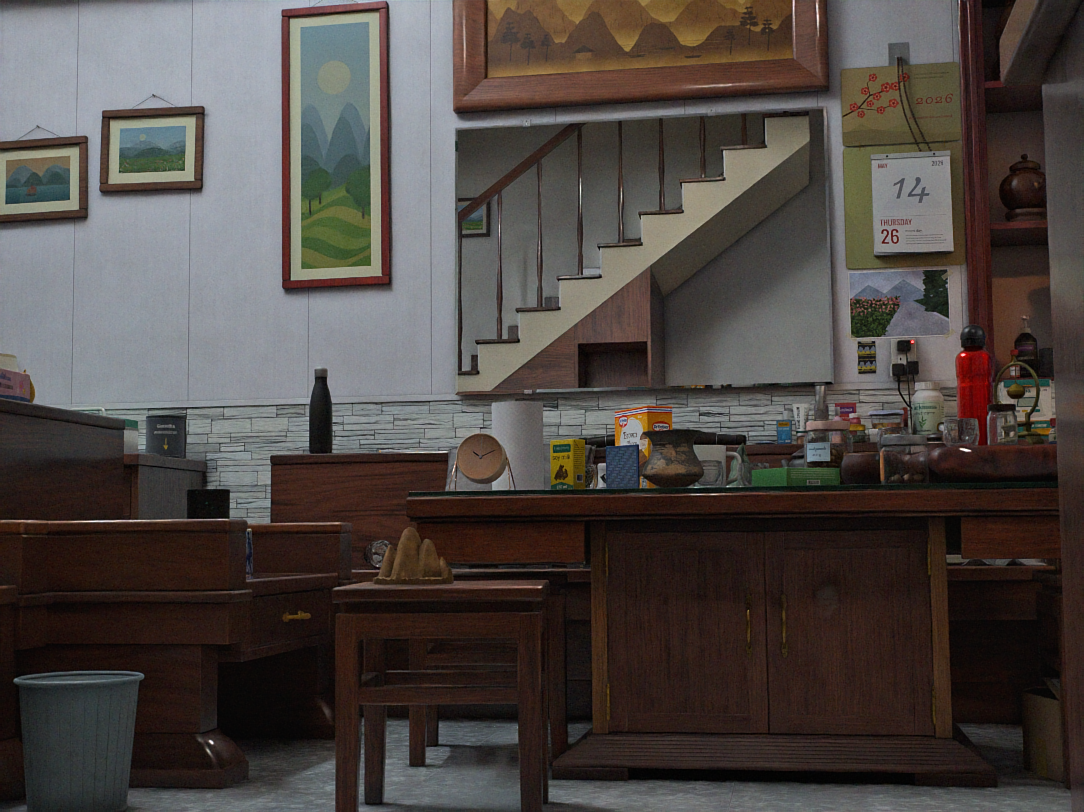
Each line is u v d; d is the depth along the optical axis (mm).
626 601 2919
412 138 4626
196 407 4670
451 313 4555
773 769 2772
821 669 2844
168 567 2839
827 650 2845
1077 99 720
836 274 4363
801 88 4393
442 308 4562
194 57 4777
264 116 4718
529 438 3489
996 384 2928
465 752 3215
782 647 2857
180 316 4708
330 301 4626
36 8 4890
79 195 4783
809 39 4405
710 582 2894
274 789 2759
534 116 4564
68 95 4842
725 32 4474
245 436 4634
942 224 4289
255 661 3527
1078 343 733
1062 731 2705
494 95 4551
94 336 4753
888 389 4307
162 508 4337
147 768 2795
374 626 2325
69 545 2878
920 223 4298
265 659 3523
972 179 4309
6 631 2681
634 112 4510
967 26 4350
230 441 4641
